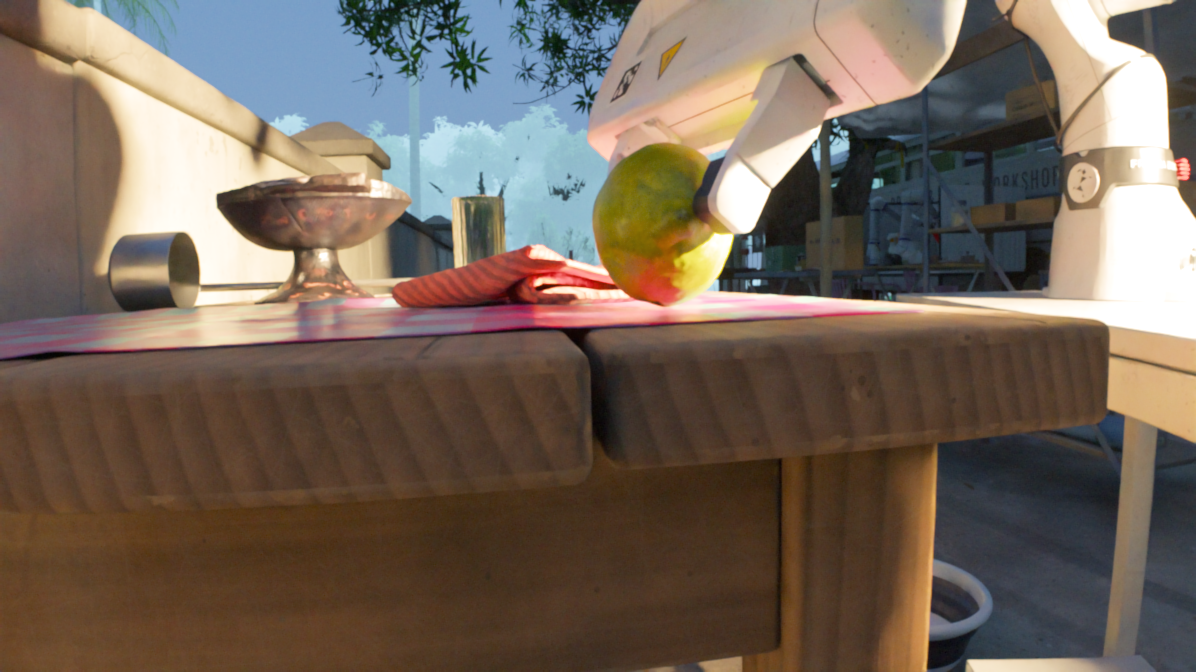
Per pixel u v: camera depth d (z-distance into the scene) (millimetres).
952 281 9042
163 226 859
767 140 205
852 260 3841
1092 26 619
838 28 177
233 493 121
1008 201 7400
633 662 194
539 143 24071
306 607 179
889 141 7081
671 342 142
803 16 189
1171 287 577
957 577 1444
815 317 195
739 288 11753
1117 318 416
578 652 192
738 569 197
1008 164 7821
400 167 21294
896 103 5078
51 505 116
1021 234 7472
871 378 147
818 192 6342
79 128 663
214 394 120
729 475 194
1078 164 630
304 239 536
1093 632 1383
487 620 187
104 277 714
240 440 121
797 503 189
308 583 178
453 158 23411
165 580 172
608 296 304
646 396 139
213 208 1023
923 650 198
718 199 205
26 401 114
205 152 994
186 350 158
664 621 195
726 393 142
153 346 163
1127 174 592
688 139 295
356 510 179
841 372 146
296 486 123
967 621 1227
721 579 197
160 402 118
